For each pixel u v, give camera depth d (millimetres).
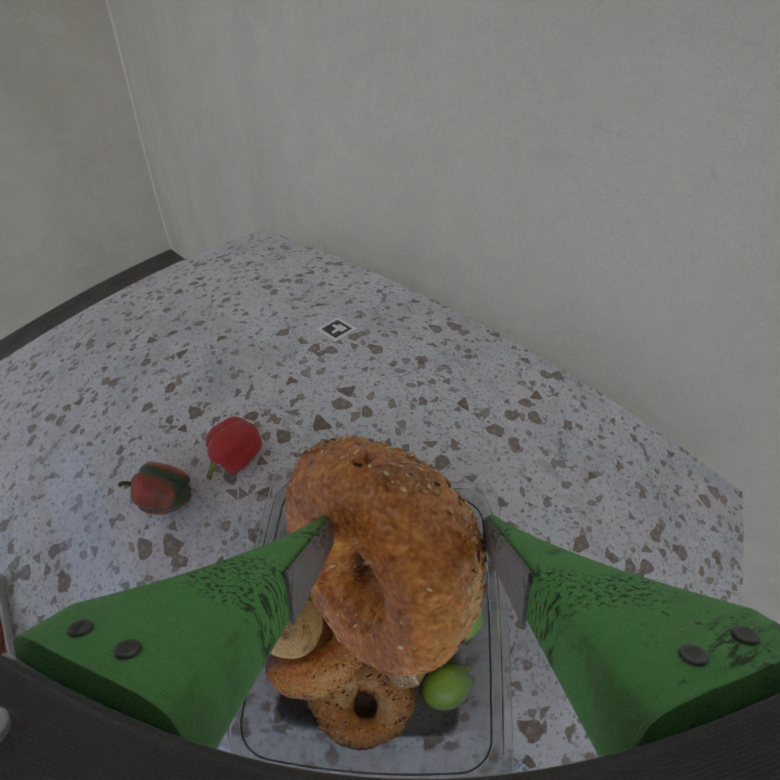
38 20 907
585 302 710
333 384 589
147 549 351
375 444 136
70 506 365
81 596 283
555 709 251
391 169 843
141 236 2597
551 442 527
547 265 726
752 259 379
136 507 389
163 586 51
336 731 206
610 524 421
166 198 2267
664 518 422
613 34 318
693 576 347
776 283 363
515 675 285
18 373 552
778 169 275
